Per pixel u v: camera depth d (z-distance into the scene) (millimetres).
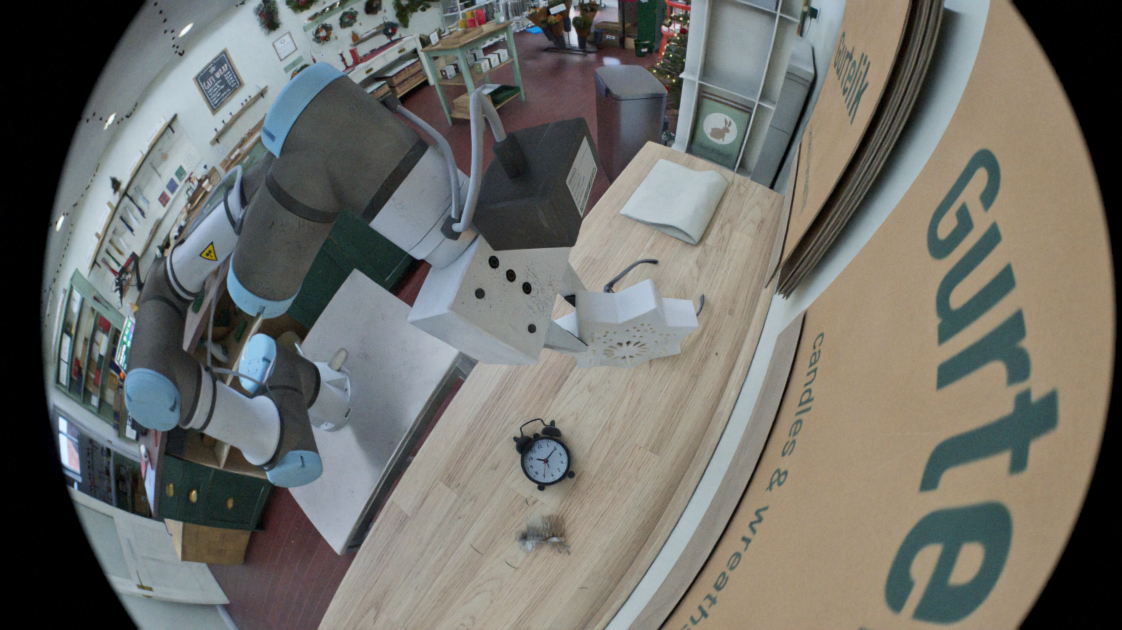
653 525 400
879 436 66
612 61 2881
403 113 158
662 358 509
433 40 1682
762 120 631
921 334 62
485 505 427
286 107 95
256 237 125
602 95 1510
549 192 124
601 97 1542
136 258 724
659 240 608
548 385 503
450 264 198
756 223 617
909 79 92
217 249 163
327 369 454
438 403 525
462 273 179
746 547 106
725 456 346
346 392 476
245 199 162
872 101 130
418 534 405
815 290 299
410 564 381
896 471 51
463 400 500
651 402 480
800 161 384
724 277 564
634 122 1488
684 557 160
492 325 191
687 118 753
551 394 496
